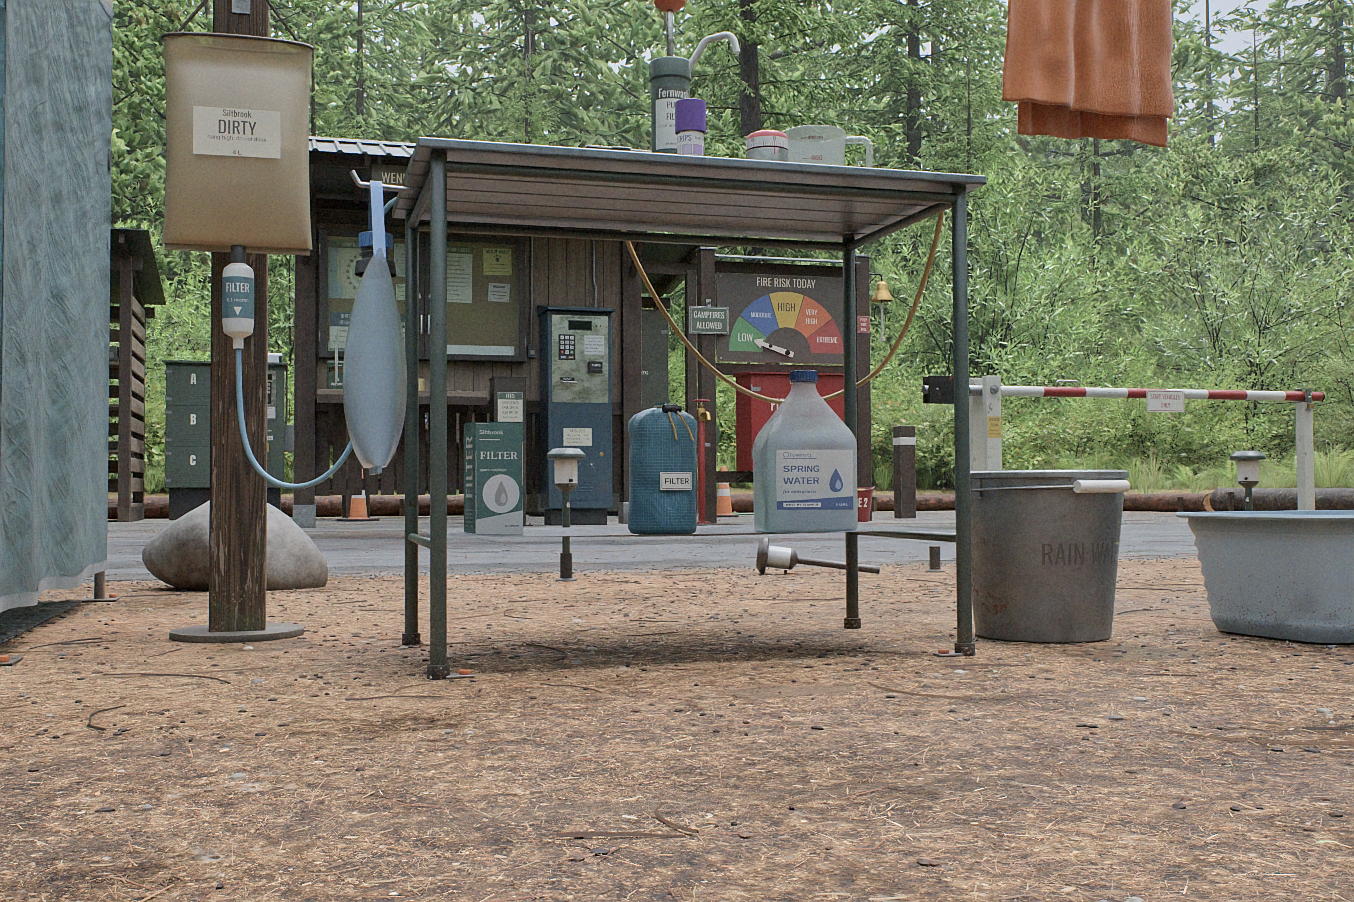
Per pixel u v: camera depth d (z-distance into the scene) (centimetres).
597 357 922.7
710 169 182.3
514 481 197.9
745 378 955.8
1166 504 1341.4
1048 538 204.3
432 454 171.0
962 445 191.9
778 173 184.8
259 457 220.6
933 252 211.0
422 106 2839.2
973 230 1952.4
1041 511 204.2
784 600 286.7
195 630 220.5
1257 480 414.8
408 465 209.2
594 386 921.3
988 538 209.6
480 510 195.6
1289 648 196.7
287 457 1441.2
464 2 2961.2
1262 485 1455.6
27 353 209.9
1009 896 77.7
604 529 214.2
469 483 198.0
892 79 2744.1
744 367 979.1
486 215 211.9
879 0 2586.1
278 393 1184.5
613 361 960.7
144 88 1988.8
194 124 205.0
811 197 200.1
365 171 948.3
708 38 210.0
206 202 206.8
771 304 984.8
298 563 330.5
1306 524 199.6
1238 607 214.3
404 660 187.8
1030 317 2094.9
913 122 2593.3
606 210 208.6
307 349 895.9
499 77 2963.0
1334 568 199.2
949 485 1624.5
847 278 231.5
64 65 257.9
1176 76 3115.6
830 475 202.3
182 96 207.6
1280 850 87.4
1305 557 201.1
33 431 215.8
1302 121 3078.6
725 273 975.6
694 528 199.0
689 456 197.7
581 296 955.8
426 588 329.4
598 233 219.3
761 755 119.7
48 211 242.8
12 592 197.8
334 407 902.4
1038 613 205.4
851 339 231.0
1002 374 1888.7
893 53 2488.5
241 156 207.6
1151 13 263.0
